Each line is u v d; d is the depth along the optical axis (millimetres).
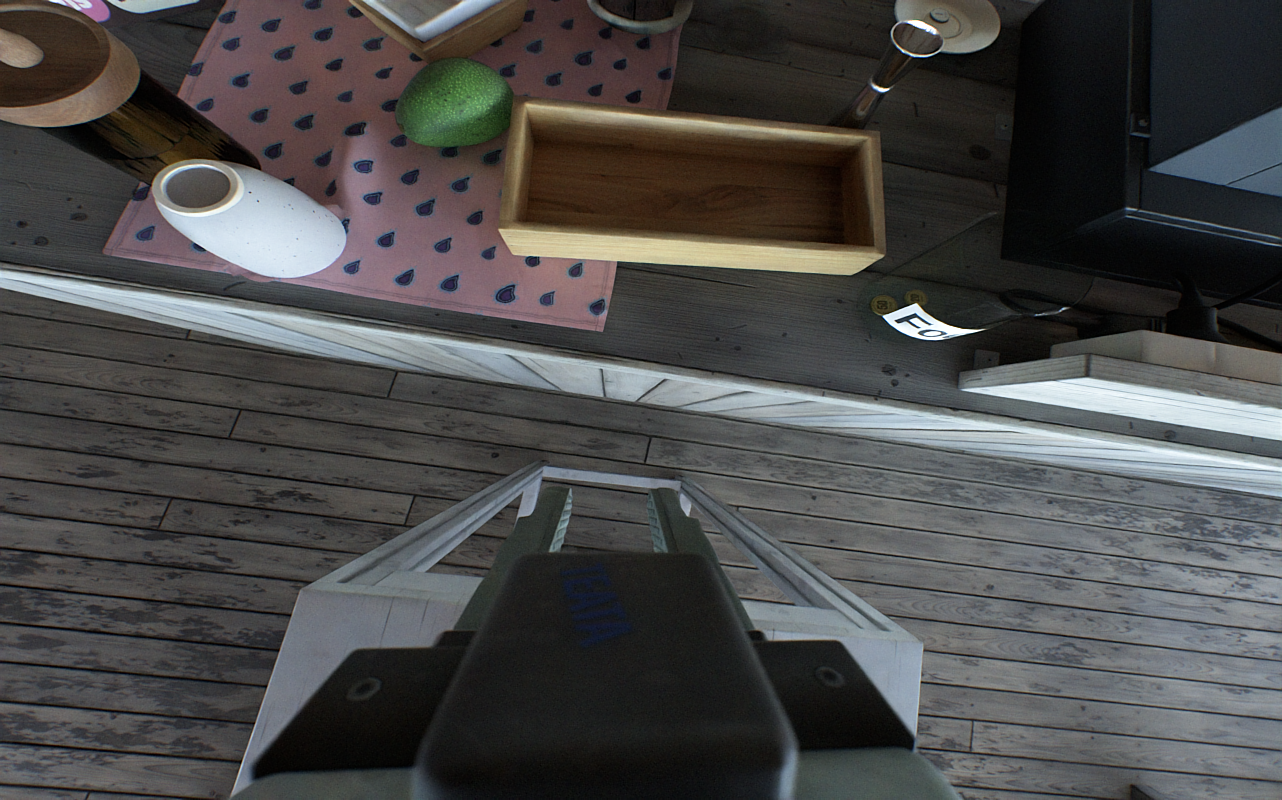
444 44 350
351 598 293
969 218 408
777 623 328
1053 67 399
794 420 987
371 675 60
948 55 440
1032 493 1414
